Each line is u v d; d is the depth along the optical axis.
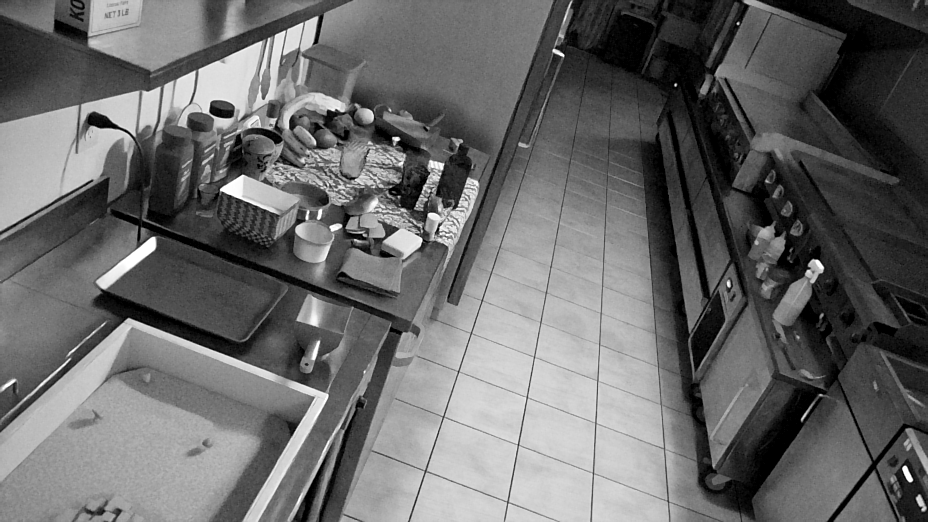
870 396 2.278
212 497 1.271
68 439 1.278
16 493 1.164
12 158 1.410
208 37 1.312
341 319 1.666
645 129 7.308
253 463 1.358
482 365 3.279
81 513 1.148
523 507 2.649
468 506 2.574
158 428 1.357
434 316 3.485
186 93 2.014
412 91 2.895
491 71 2.807
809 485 2.431
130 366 1.496
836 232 3.192
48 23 1.148
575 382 3.384
